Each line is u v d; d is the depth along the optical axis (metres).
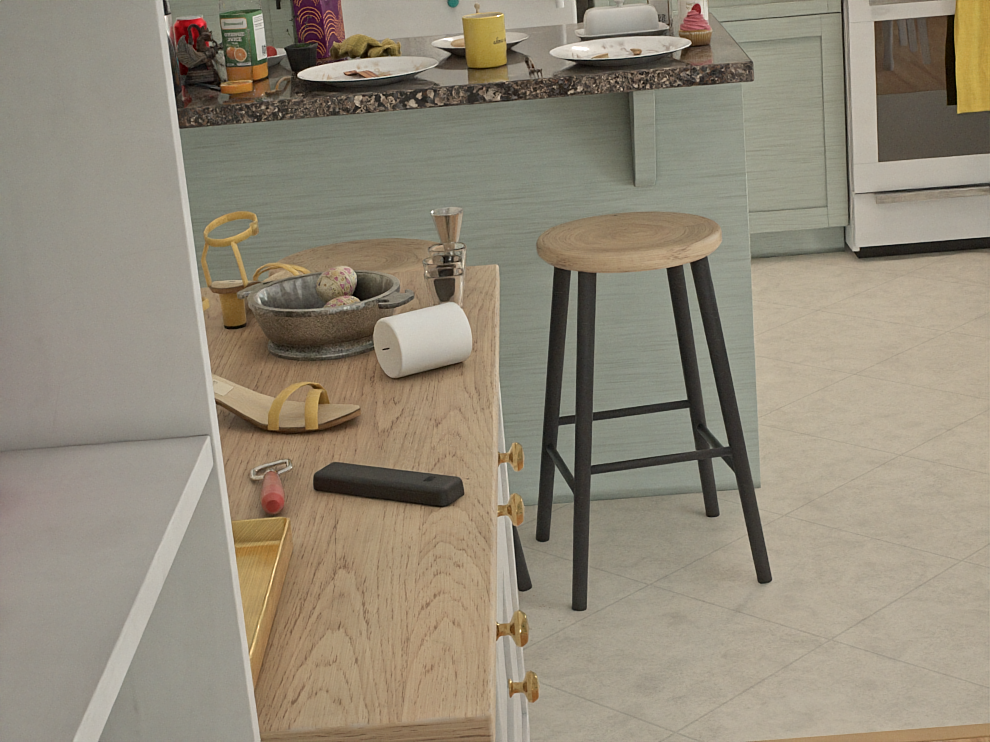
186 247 1.046
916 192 5.523
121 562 0.906
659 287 3.857
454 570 1.610
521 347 3.895
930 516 3.761
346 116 3.759
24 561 0.917
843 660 3.203
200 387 1.070
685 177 3.791
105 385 1.070
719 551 3.685
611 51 3.745
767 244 5.764
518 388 3.921
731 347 3.893
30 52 1.016
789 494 3.935
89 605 0.860
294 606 1.567
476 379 2.112
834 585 3.491
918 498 3.855
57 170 1.034
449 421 1.982
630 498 3.988
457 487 1.765
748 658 3.240
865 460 4.083
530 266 3.846
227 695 1.125
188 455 1.046
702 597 3.490
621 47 3.757
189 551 1.099
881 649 3.230
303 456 1.917
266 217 3.819
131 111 1.025
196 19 3.866
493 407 2.015
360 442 1.943
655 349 3.895
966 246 5.663
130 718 1.130
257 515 1.771
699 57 3.611
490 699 1.382
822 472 4.038
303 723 1.369
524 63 3.723
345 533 1.710
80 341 1.062
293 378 2.173
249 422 2.006
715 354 3.438
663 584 3.560
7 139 1.029
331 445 1.941
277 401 1.989
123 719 1.130
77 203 1.039
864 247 5.666
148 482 1.010
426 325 2.123
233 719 1.130
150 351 1.064
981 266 5.480
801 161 5.601
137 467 1.034
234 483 1.858
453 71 3.701
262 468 1.882
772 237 5.757
